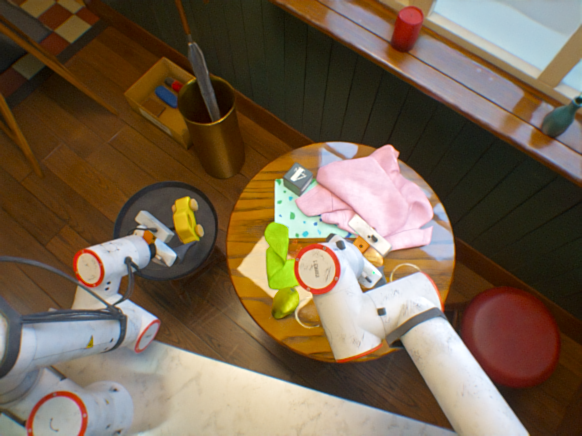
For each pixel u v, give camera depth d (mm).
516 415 1667
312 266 680
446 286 1106
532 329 1337
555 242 1382
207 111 1855
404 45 1137
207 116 1887
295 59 1530
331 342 680
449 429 1561
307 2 1230
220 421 996
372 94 1405
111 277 867
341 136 1741
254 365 1741
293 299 1031
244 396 1015
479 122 1097
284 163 1233
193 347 1767
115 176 2045
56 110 2179
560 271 1486
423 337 625
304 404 1008
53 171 2057
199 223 1464
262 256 1137
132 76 2249
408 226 1153
